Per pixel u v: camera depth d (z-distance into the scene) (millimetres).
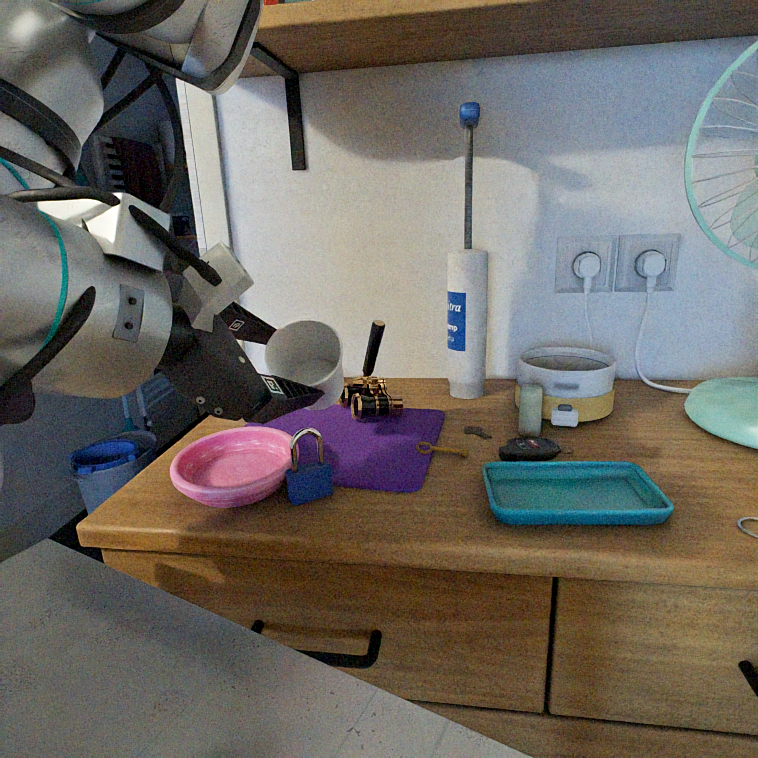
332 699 282
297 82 754
